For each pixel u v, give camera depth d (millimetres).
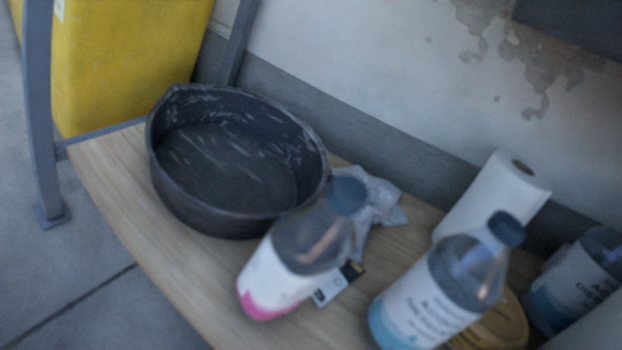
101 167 373
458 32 469
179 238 296
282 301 177
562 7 197
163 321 278
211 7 773
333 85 638
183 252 275
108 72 562
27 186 429
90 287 293
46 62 325
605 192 237
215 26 874
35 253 306
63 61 516
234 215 271
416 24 526
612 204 225
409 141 512
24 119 610
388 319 170
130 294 308
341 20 632
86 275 311
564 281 163
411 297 165
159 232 296
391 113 547
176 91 534
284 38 725
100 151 406
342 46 629
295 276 167
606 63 270
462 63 460
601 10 133
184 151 479
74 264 321
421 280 167
